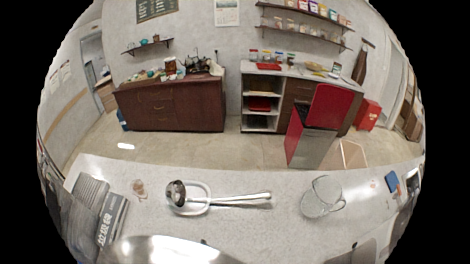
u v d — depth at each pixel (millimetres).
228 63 1712
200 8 1207
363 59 1261
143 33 1370
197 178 454
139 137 1935
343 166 941
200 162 1609
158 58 1655
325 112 978
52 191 135
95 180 388
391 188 324
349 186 395
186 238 315
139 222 332
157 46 1531
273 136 1897
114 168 469
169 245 135
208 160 1629
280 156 1648
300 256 265
